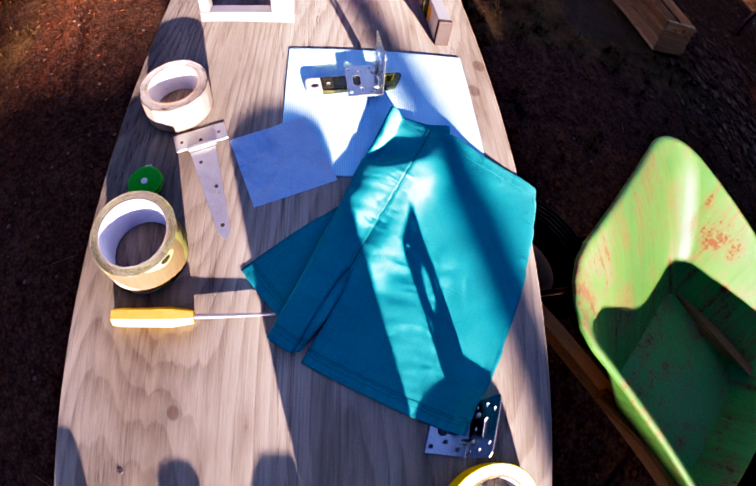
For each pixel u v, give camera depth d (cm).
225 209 56.8
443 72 67.9
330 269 51.3
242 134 62.6
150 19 197.2
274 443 43.8
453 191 57.4
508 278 51.5
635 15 197.7
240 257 53.9
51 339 124.7
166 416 45.1
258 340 49.2
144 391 46.4
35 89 178.8
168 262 49.2
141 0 206.0
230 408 45.6
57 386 118.0
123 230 55.0
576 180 148.6
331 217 55.9
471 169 58.6
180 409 45.5
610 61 183.8
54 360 121.7
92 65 182.6
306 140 61.5
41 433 110.2
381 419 44.8
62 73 181.9
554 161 152.7
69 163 156.4
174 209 57.2
